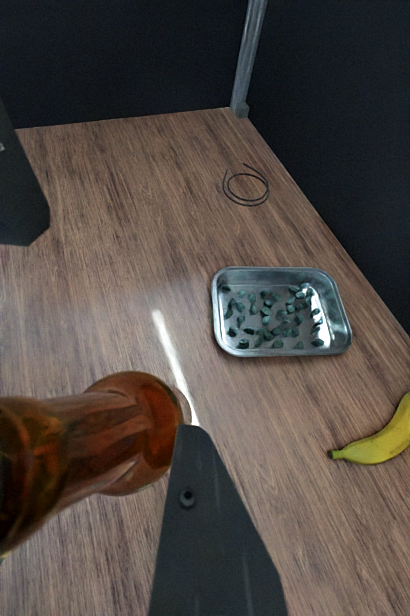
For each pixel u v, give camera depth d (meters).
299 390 0.401
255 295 0.468
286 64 0.543
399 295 0.455
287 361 0.420
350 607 0.297
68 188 0.540
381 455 0.343
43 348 0.392
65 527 0.304
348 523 0.332
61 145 0.596
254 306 0.441
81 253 0.473
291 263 0.509
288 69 0.542
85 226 0.501
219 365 0.406
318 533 0.325
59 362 0.386
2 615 0.269
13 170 0.079
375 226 0.461
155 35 0.549
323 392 0.403
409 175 0.388
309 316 0.460
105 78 0.582
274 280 0.473
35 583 0.282
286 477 0.348
